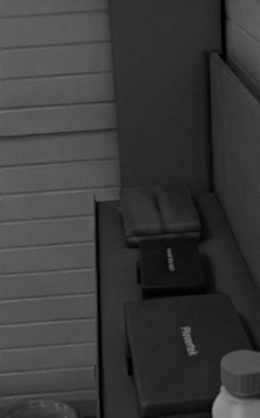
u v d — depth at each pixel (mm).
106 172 1854
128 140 1616
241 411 670
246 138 1171
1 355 1991
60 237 1900
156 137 1617
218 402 706
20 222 1885
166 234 1330
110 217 1471
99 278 1234
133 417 896
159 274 1146
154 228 1324
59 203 1873
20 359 1997
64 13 1739
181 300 1063
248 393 669
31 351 1992
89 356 2003
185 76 1580
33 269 1922
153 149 1624
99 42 1762
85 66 1775
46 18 1738
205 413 860
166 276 1138
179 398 855
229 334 973
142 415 857
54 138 1824
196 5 1538
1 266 1916
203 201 1519
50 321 1971
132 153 1625
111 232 1404
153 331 991
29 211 1876
